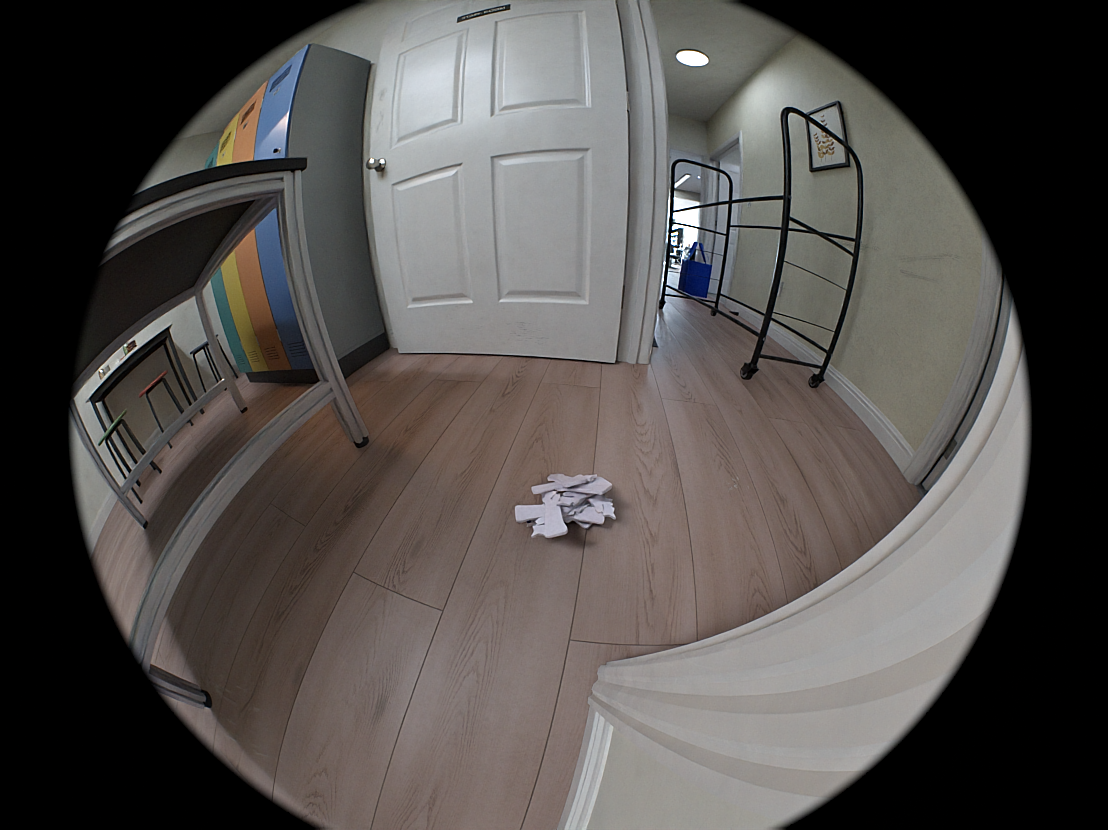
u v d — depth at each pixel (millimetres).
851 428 684
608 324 919
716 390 876
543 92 389
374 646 268
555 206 685
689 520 470
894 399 523
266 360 914
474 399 825
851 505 419
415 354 1163
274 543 371
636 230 721
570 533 464
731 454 612
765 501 484
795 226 999
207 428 720
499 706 223
